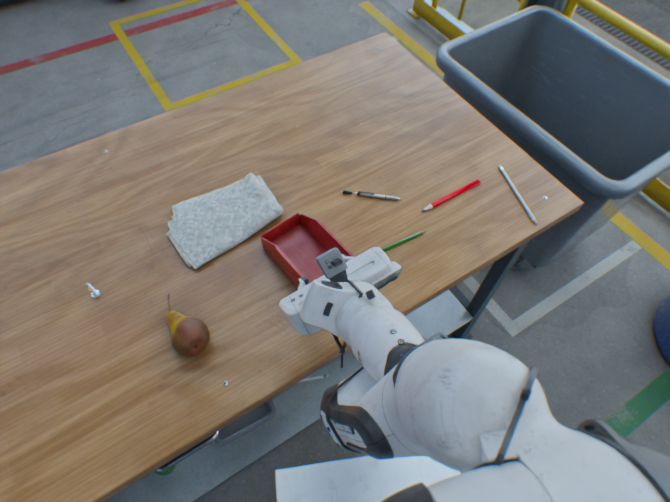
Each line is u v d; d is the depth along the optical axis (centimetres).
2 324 90.5
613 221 217.0
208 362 87.5
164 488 131.0
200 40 283.9
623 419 168.3
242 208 103.3
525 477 28.6
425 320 161.0
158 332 90.5
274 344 89.8
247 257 100.3
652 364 179.8
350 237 103.8
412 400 37.9
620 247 209.2
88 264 98.3
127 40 281.7
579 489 27.5
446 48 167.1
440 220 107.1
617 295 195.8
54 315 91.8
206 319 92.2
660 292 197.2
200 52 277.6
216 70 268.9
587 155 194.5
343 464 92.2
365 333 60.9
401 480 91.0
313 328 74.7
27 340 88.9
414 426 37.8
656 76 161.6
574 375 176.6
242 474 155.1
